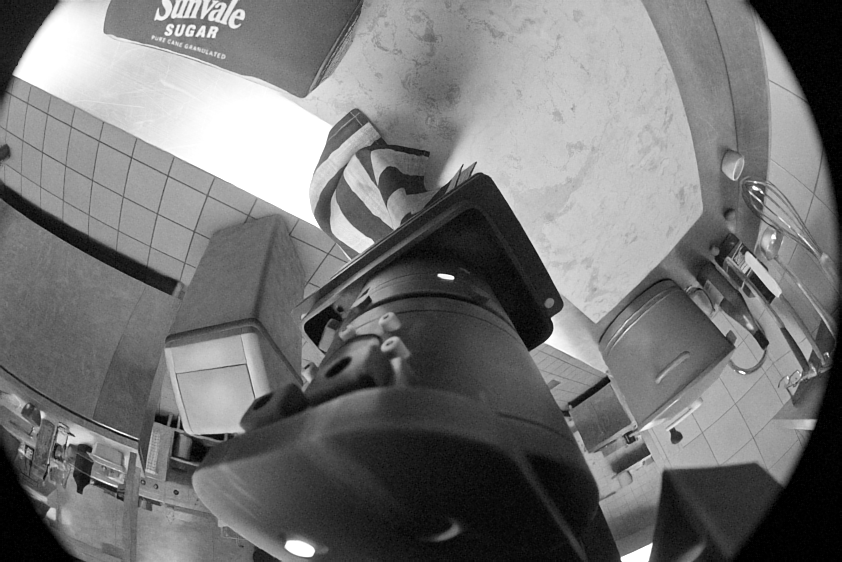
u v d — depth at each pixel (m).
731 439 0.626
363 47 0.205
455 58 0.223
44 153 0.640
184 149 0.222
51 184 0.745
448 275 0.084
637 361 0.508
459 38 0.211
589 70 0.239
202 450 2.348
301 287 1.320
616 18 0.195
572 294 0.481
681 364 0.413
